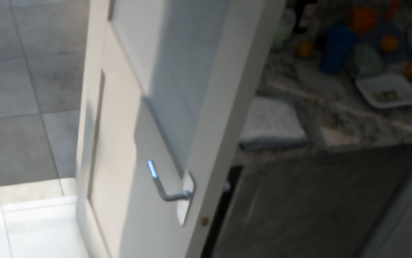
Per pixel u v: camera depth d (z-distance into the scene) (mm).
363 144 1948
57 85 3399
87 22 3704
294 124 1928
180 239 1748
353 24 2191
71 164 3087
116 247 2409
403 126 1978
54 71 3461
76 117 3267
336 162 2073
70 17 3728
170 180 1750
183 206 1677
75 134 3200
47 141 3170
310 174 2094
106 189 2414
